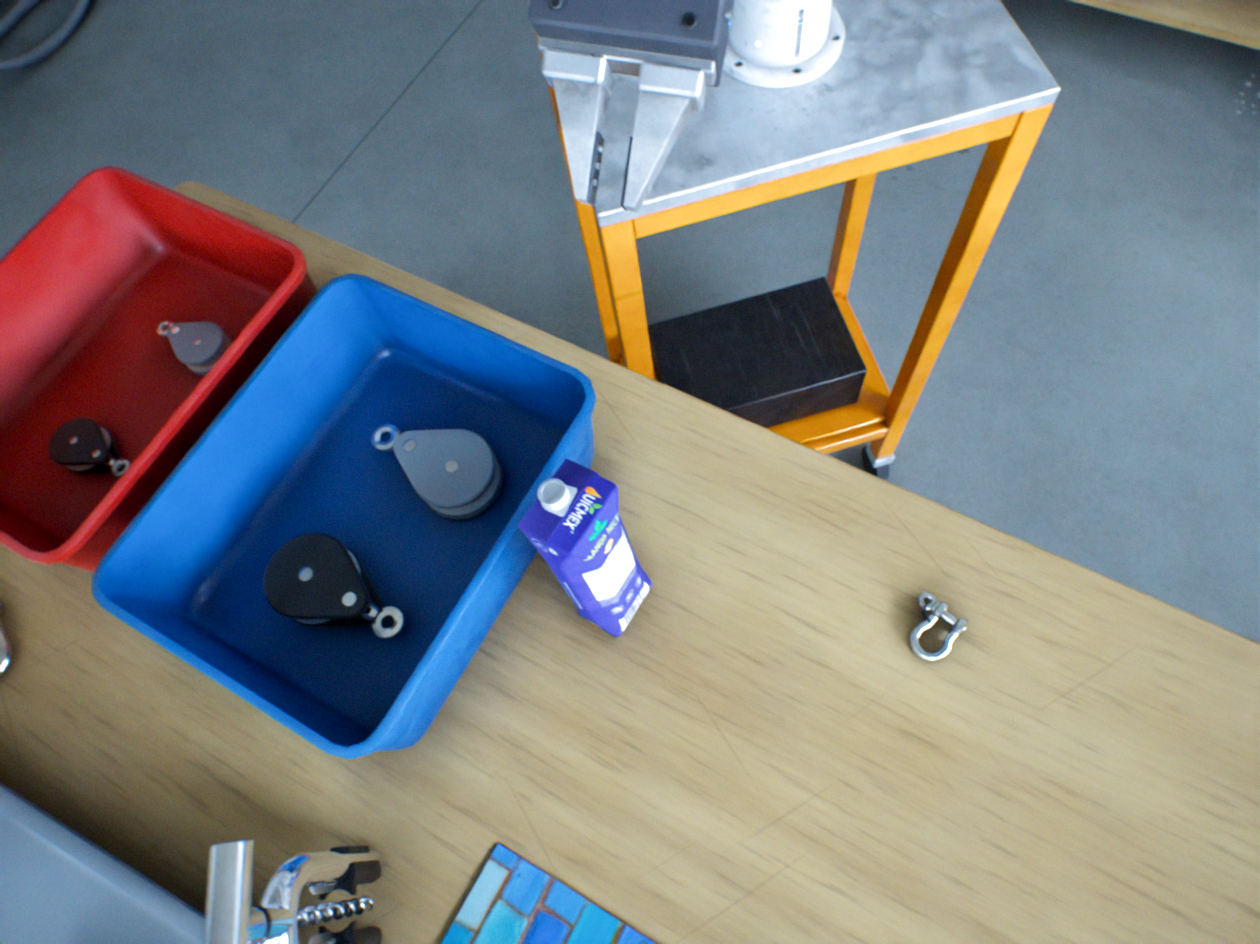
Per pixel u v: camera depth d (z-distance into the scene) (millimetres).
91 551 539
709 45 356
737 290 1695
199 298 700
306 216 1882
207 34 2168
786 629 547
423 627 566
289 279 589
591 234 1117
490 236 1811
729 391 1237
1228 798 484
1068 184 1727
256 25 2165
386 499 608
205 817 533
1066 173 1738
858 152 727
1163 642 522
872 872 485
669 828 505
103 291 695
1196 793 486
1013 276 1648
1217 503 1427
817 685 531
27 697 576
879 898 480
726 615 555
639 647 551
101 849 501
